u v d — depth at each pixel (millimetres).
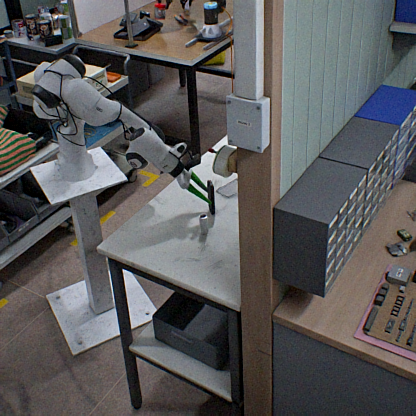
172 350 2314
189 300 2528
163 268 2011
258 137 1431
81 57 4184
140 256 2072
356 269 1907
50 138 3298
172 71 5662
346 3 1692
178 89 5301
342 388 1753
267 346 1848
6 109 3413
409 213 2129
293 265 1637
